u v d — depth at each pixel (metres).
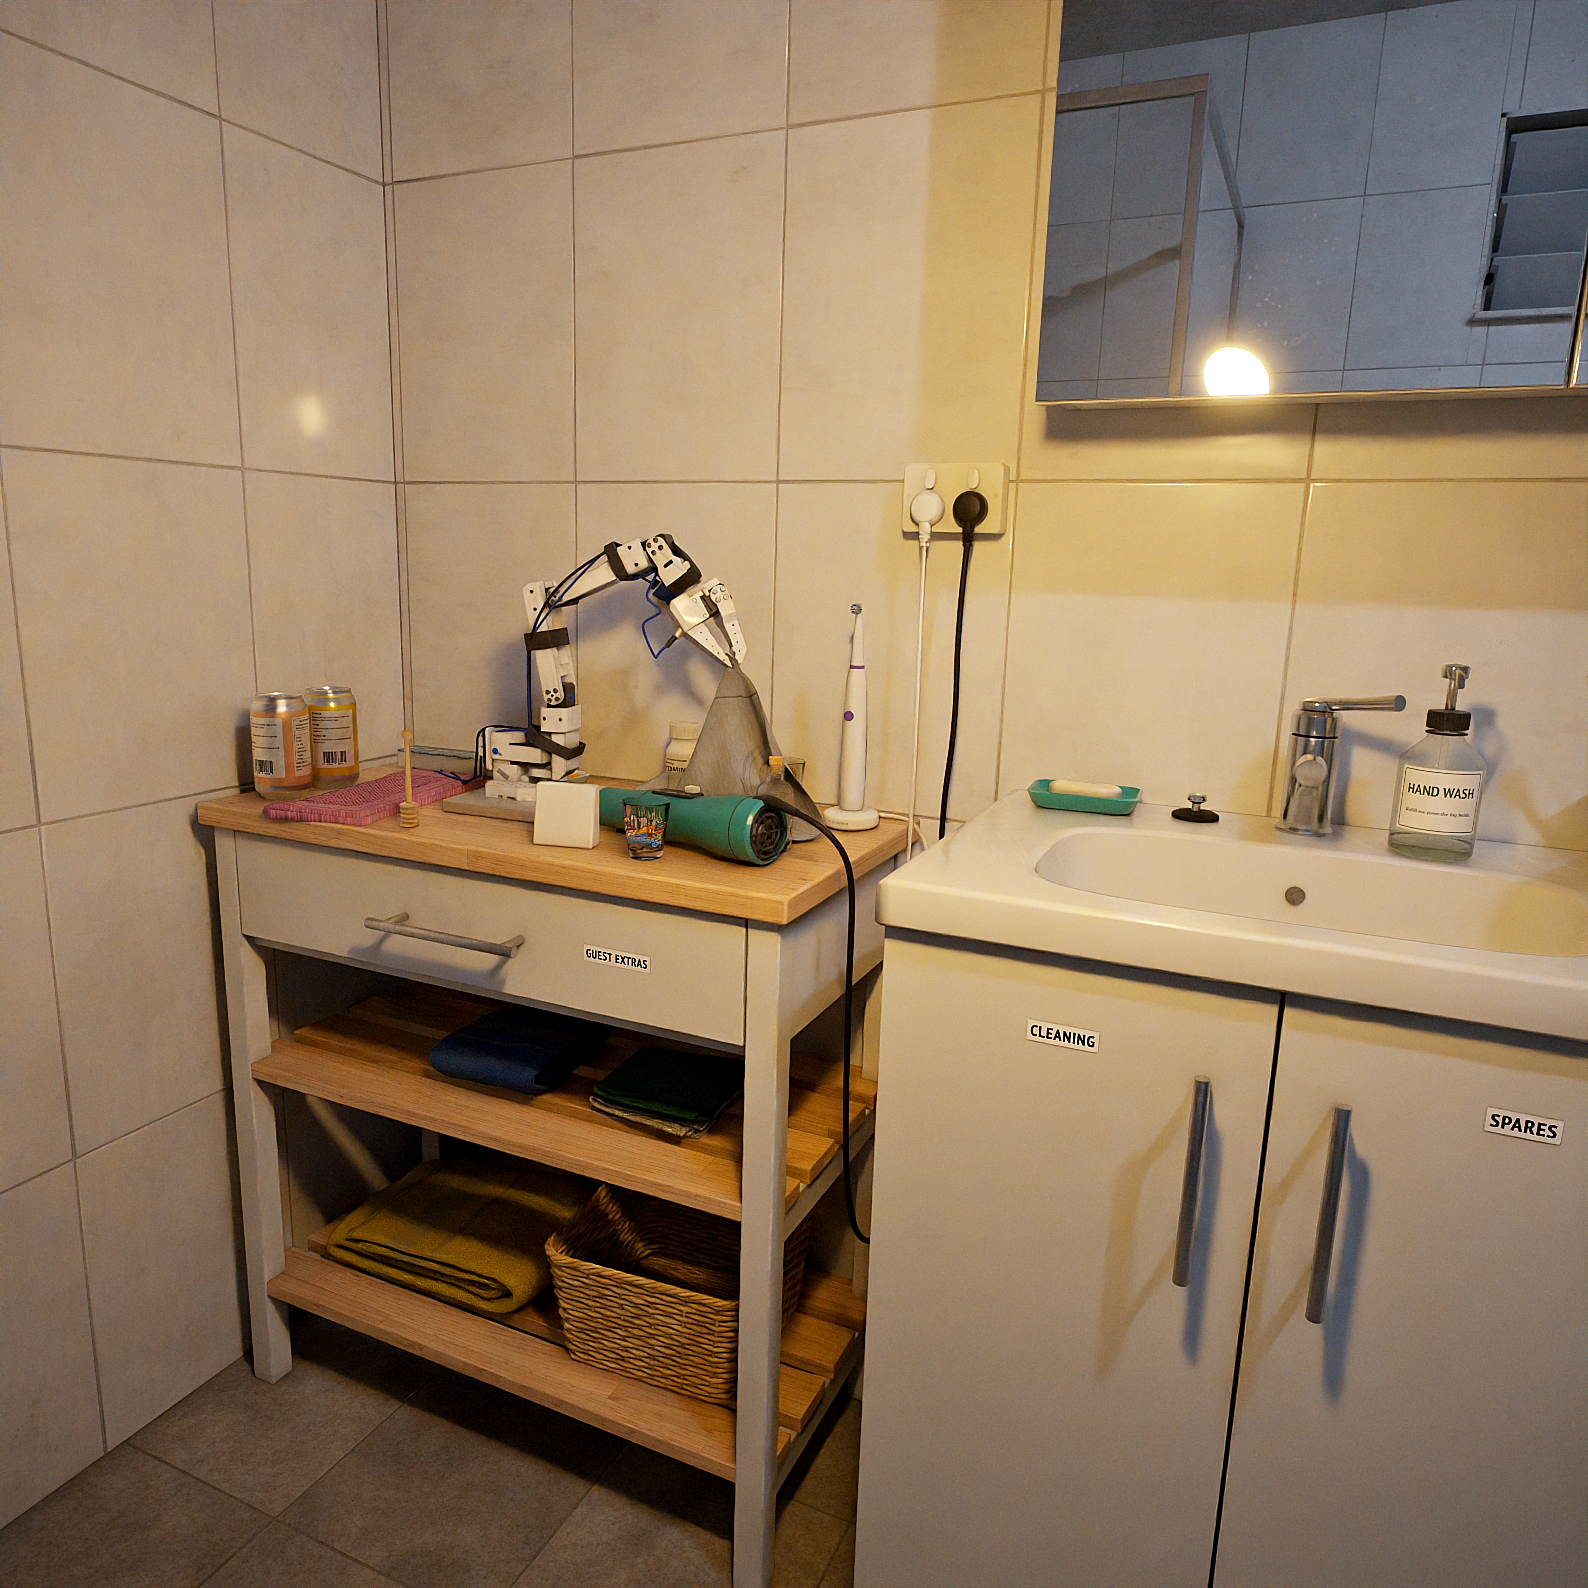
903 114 1.289
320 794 1.464
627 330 1.482
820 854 1.235
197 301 1.369
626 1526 1.347
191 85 1.332
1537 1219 0.804
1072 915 0.894
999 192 1.260
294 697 1.411
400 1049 1.515
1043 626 1.321
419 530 1.683
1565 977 0.769
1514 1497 0.842
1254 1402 0.913
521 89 1.488
